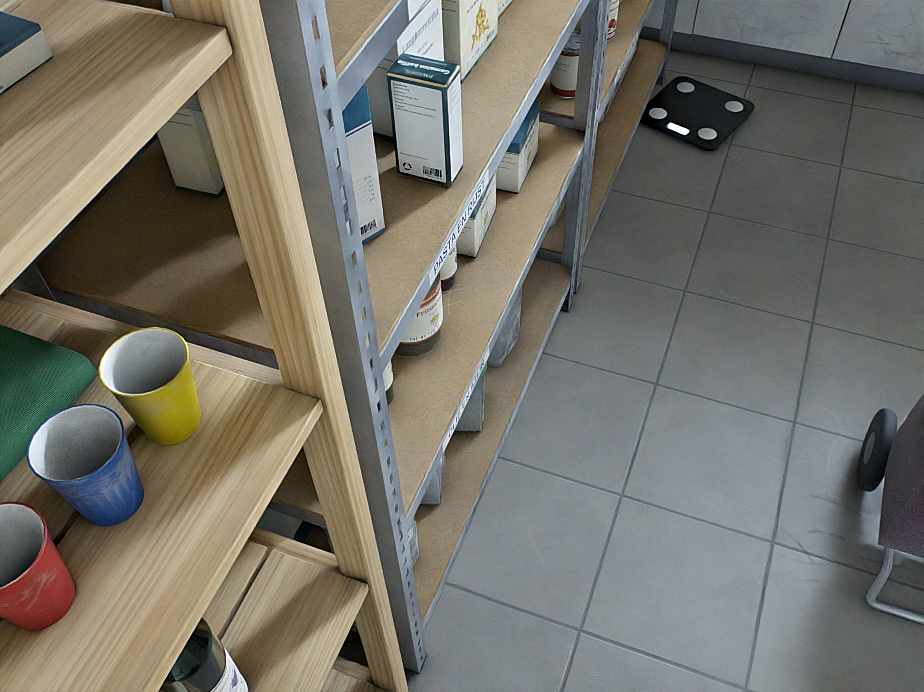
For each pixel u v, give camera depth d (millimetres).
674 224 2298
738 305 2115
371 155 965
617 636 1613
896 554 1700
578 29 1982
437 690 1561
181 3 536
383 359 959
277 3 601
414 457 1279
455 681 1570
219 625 1107
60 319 901
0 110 486
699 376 1983
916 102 2599
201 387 841
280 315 751
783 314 2093
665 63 2633
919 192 2351
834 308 2100
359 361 894
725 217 2310
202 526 747
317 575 1146
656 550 1719
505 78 1250
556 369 2007
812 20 2513
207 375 850
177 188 1114
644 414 1922
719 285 2157
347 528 1033
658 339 2055
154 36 530
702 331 2066
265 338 956
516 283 1501
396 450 1288
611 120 2388
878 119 2553
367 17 725
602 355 2029
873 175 2399
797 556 1703
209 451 794
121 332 912
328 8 735
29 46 501
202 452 794
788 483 1805
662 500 1788
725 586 1668
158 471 783
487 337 1419
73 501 707
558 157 1700
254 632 1100
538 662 1587
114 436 738
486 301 1468
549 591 1671
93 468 763
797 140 2502
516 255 1535
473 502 1661
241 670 1070
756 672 1566
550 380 1987
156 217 1085
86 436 739
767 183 2390
